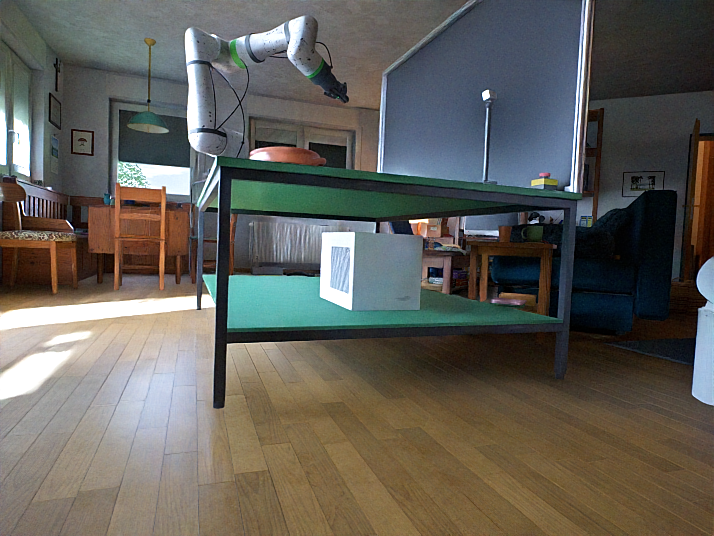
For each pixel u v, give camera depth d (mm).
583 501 894
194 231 6301
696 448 1164
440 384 1614
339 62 5250
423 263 3849
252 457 1016
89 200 5774
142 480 902
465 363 1922
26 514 779
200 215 2992
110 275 5218
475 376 1733
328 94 2090
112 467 947
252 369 1701
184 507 819
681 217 5805
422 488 917
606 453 1113
